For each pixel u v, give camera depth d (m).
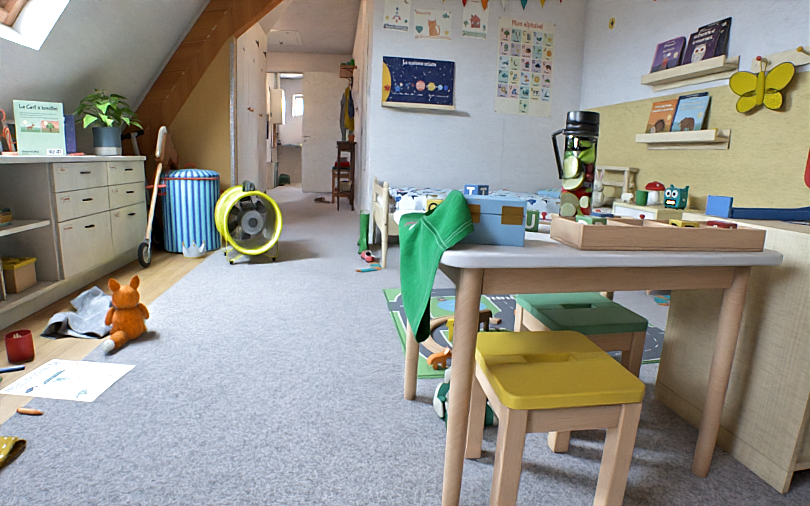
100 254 2.046
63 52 1.971
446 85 3.218
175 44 2.942
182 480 0.820
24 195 1.650
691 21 2.235
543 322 1.047
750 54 1.888
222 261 2.612
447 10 3.124
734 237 0.736
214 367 1.295
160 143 2.605
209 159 3.105
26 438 0.893
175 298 1.900
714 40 2.044
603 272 0.735
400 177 3.313
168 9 2.574
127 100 2.843
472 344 0.705
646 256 0.681
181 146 3.057
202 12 2.900
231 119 3.075
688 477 0.868
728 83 2.018
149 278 2.185
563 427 0.701
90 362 1.263
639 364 1.037
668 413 1.116
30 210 1.665
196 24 2.909
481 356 0.811
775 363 0.838
